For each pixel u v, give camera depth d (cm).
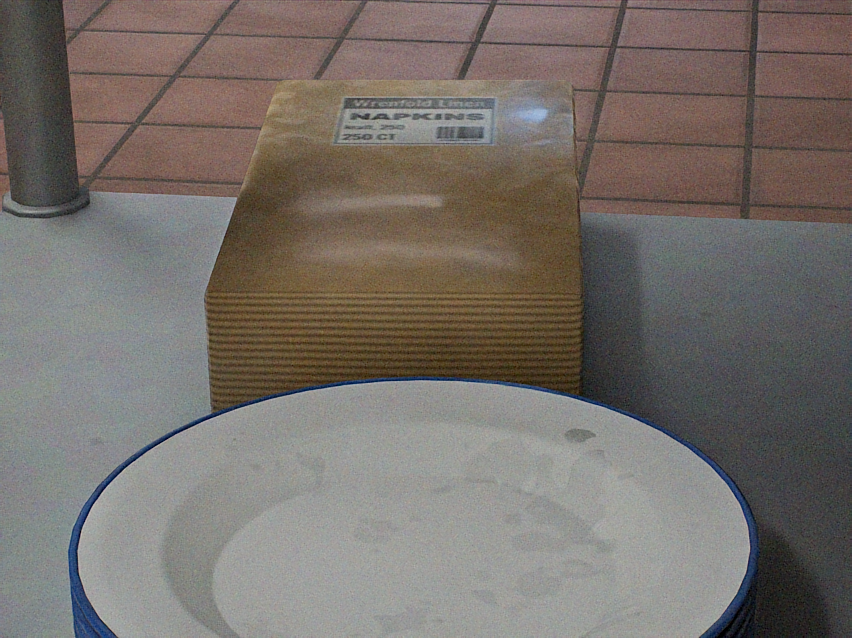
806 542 91.9
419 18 248.9
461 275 97.0
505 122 115.6
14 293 117.1
